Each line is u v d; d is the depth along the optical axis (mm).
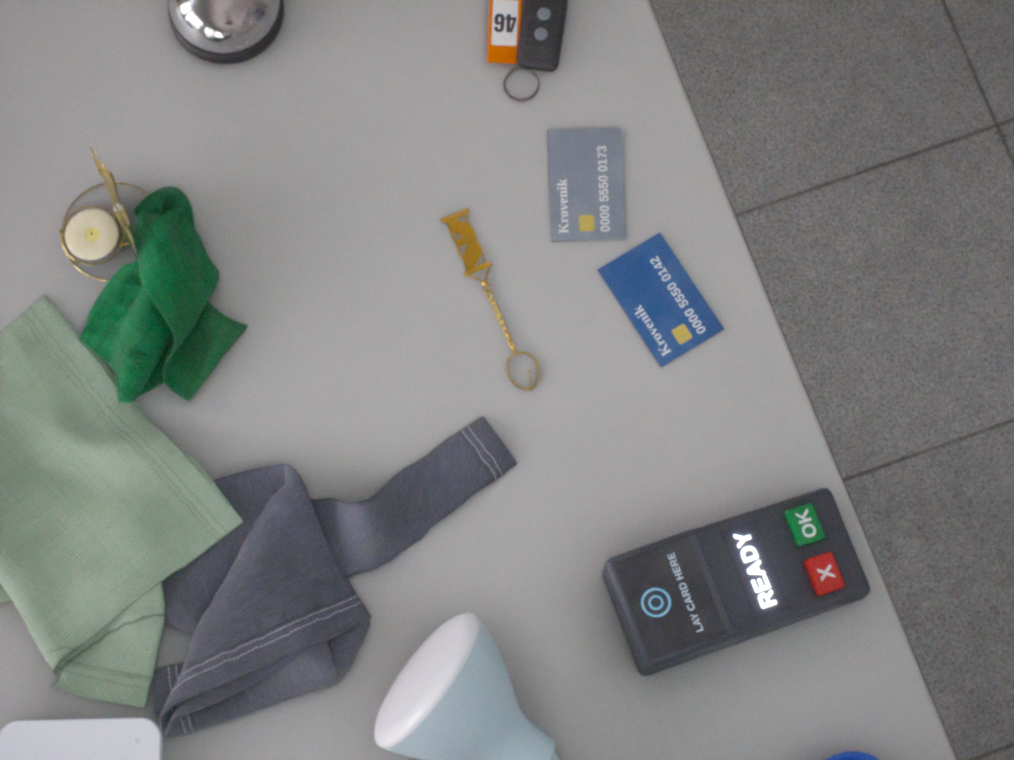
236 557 1556
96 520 1551
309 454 1584
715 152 2626
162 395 1594
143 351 1565
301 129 1646
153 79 1655
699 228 1630
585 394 1597
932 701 1546
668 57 1663
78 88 1652
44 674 1543
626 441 1589
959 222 2606
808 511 1544
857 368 2561
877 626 1557
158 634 1539
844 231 2602
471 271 1616
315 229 1627
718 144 2628
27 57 1658
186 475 1561
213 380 1597
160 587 1544
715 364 1604
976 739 2456
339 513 1555
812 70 2653
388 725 1469
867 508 2520
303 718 1537
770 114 2638
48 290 1613
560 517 1574
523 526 1573
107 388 1591
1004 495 2525
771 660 1550
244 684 1518
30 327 1602
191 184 1634
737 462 1586
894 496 2523
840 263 2592
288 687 1524
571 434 1590
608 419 1593
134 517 1549
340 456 1584
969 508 2521
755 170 2620
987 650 2481
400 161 1641
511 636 1553
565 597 1560
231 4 1620
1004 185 2618
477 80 1657
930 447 2538
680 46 2659
